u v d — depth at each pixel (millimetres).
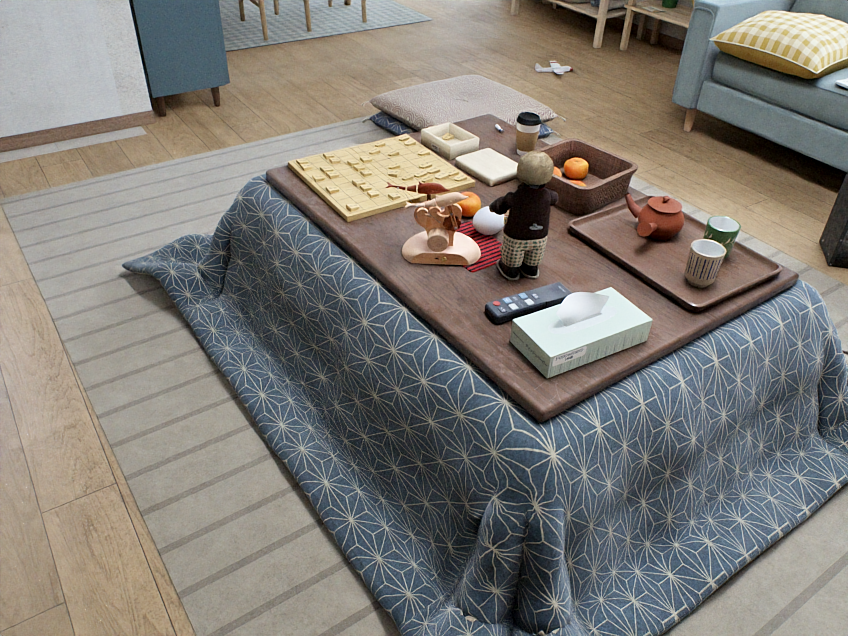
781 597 1363
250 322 1890
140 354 1861
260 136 2980
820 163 2941
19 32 2615
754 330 1427
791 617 1331
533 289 1410
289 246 1683
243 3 4602
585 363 1268
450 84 3117
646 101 3443
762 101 2781
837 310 2115
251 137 2969
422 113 2851
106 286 2095
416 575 1321
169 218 2417
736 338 1401
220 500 1501
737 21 2893
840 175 2856
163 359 1848
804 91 2626
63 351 1866
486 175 1801
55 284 2095
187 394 1749
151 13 2841
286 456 1550
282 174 1818
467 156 1885
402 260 1518
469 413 1251
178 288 1968
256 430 1662
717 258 1403
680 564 1364
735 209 2602
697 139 3098
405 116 2895
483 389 1255
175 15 2894
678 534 1398
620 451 1254
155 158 2785
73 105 2845
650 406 1272
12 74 2673
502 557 1174
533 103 2980
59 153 2793
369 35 4150
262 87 3431
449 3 4777
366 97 3369
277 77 3546
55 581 1346
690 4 3962
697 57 2928
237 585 1347
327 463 1528
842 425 1616
